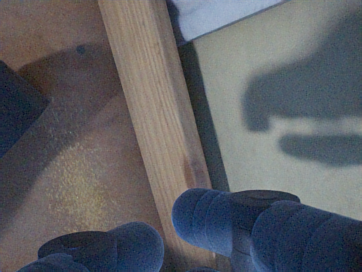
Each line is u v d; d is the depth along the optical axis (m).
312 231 0.066
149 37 0.247
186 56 0.292
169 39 0.246
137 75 0.280
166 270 0.341
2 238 0.246
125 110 0.315
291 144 0.229
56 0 0.275
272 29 0.212
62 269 0.079
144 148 0.313
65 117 0.278
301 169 0.228
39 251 0.091
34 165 0.262
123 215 0.311
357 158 0.193
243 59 0.240
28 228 0.258
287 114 0.224
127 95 0.307
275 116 0.232
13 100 0.210
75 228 0.282
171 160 0.278
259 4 0.196
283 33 0.207
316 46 0.192
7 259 0.248
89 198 0.290
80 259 0.085
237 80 0.251
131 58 0.279
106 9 0.288
